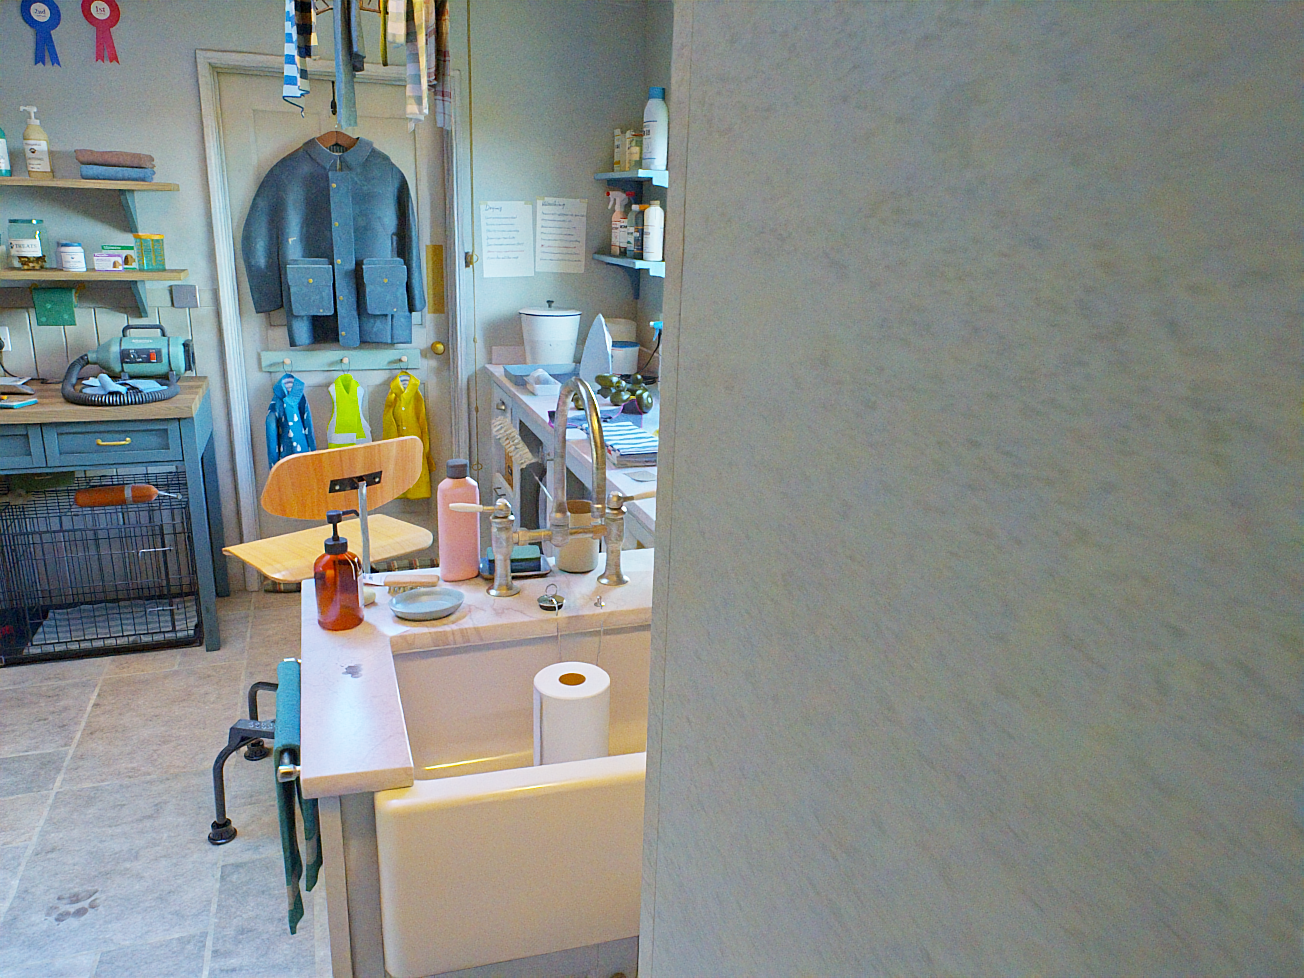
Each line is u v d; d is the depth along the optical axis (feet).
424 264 12.565
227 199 11.482
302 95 7.479
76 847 7.607
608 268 13.074
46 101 10.432
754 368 1.198
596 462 4.431
